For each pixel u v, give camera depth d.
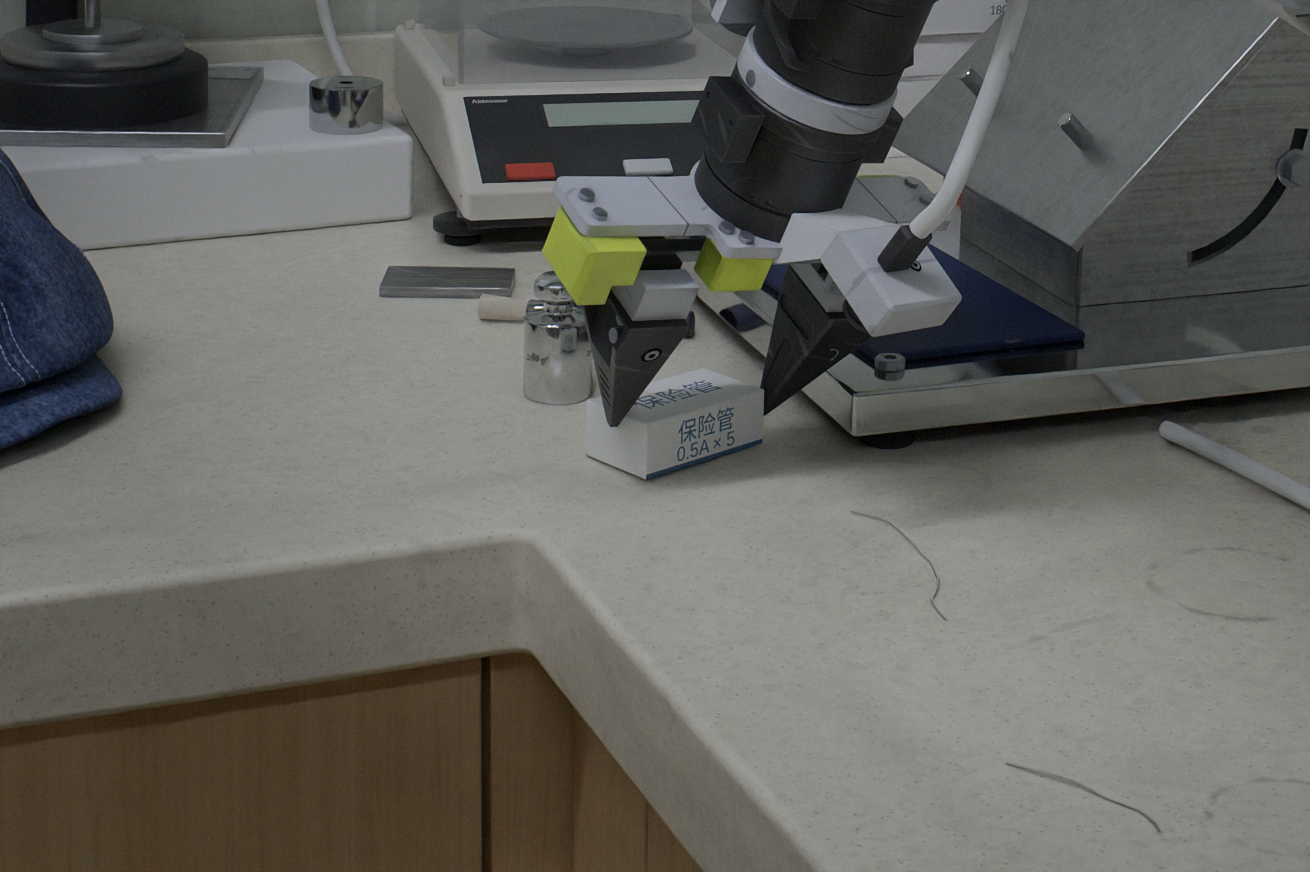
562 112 1.200
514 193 1.140
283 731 0.807
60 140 1.134
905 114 1.391
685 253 0.842
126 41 1.179
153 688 0.756
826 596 0.767
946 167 1.071
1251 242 1.036
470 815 0.846
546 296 0.935
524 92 1.210
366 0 1.449
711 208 0.833
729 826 0.654
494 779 0.848
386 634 0.792
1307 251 1.049
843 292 0.800
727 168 0.827
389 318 1.039
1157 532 0.835
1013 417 0.910
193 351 0.979
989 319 0.967
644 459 0.858
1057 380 0.915
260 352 0.983
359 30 1.450
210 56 1.391
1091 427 0.942
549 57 1.300
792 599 0.763
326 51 1.425
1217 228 1.027
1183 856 0.610
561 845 0.866
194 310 1.035
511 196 1.140
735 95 0.816
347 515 0.813
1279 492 0.868
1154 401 0.935
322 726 0.813
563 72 1.260
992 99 0.781
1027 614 0.760
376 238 1.168
